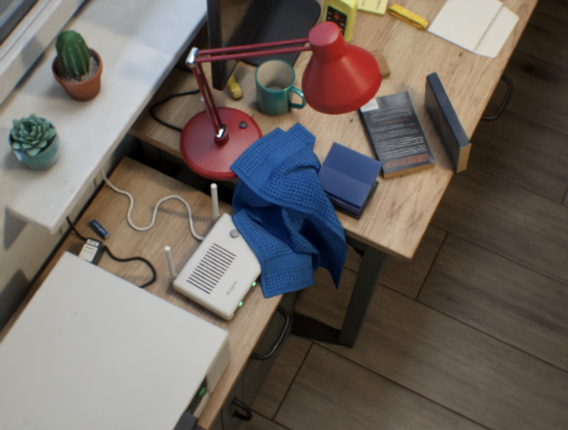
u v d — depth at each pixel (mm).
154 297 1521
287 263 1723
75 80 1539
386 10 1914
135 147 1932
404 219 1678
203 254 1702
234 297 1662
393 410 2249
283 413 2237
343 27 1819
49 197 1500
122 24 1677
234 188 1825
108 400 1435
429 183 1716
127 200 1793
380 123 1752
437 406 2256
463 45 1868
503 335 2350
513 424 2240
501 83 2734
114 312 1506
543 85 2735
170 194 1802
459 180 2569
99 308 1508
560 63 2776
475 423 2239
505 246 2473
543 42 2813
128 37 1663
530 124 2666
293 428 2220
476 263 2447
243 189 1724
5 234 1538
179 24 1681
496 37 1886
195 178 2467
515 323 2367
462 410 2253
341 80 1353
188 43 1683
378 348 2324
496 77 1838
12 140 1485
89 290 1523
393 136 1739
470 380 2291
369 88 1369
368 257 1774
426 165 1716
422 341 2337
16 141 1466
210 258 1699
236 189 1728
